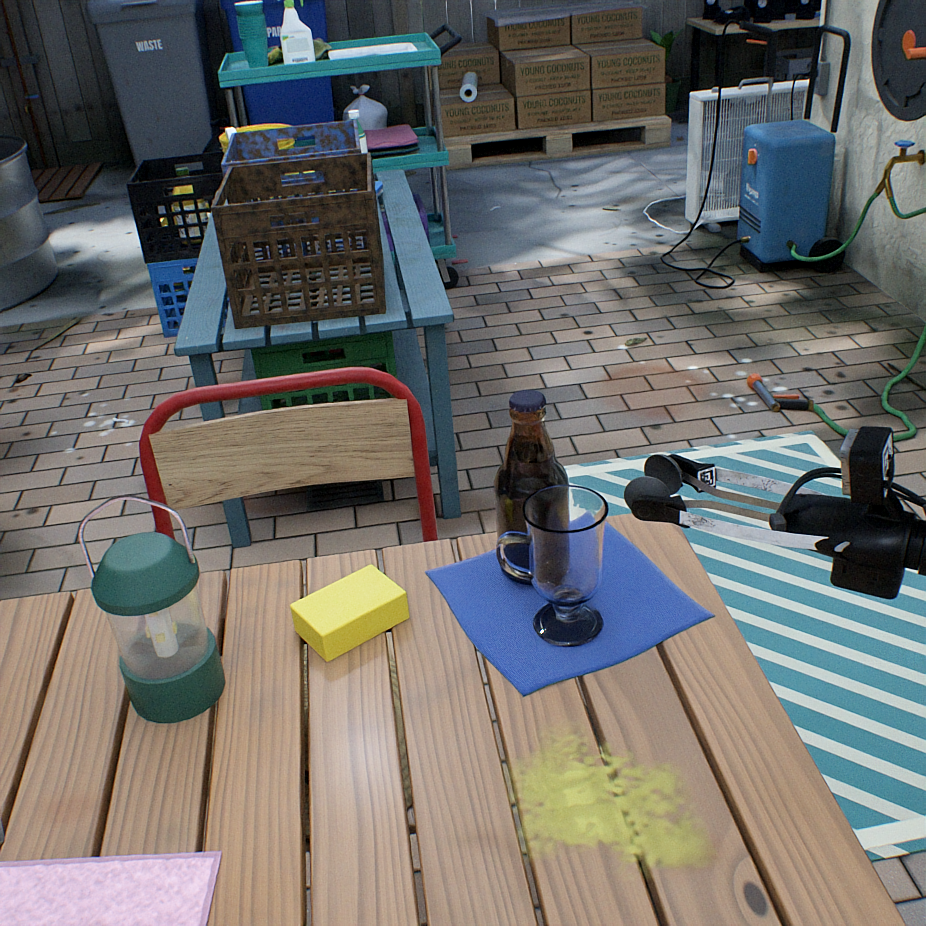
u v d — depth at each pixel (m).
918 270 3.273
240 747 0.893
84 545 0.865
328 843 0.797
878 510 0.788
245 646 1.010
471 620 1.017
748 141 3.642
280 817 0.823
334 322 2.177
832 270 3.687
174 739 0.907
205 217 3.565
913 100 2.634
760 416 2.819
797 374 3.020
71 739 0.915
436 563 1.106
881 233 3.473
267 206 2.057
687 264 3.865
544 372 3.155
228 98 3.328
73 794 0.858
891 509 0.774
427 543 1.139
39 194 5.416
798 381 2.982
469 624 1.012
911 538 0.770
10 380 3.412
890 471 0.759
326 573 1.105
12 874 0.787
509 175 5.115
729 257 3.898
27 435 3.052
